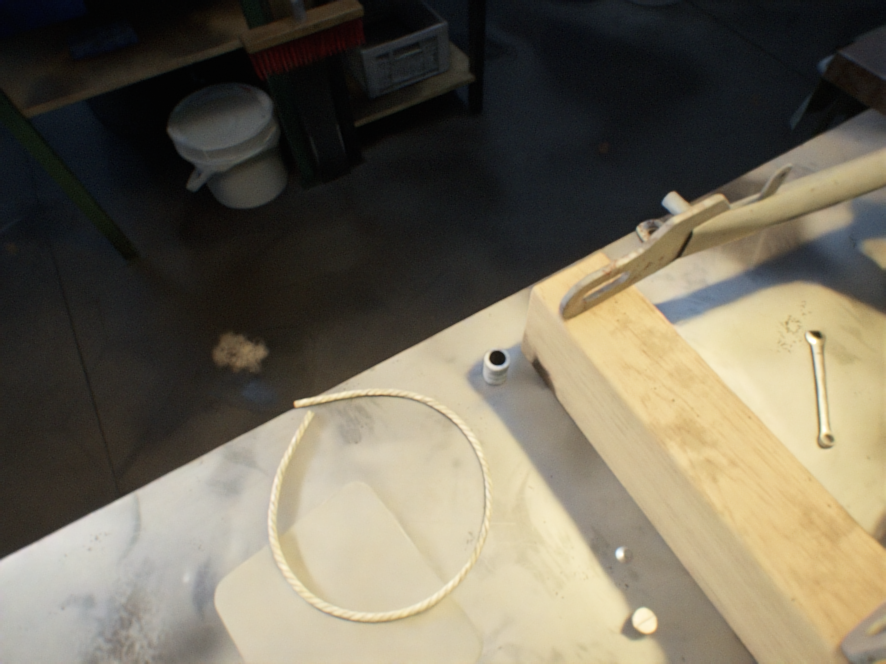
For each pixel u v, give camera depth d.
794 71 2.057
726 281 0.533
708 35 2.185
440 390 0.478
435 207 1.725
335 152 1.710
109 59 1.327
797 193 0.404
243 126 1.583
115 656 0.378
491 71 2.082
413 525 0.420
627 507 0.424
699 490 0.331
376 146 1.875
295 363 1.449
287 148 1.879
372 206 1.732
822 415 0.455
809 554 0.310
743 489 0.330
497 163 1.823
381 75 1.800
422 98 1.768
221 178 1.613
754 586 0.324
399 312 1.526
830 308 0.515
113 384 1.426
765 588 0.314
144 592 0.399
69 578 0.405
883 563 0.307
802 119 1.916
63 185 1.365
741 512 0.323
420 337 1.484
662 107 1.959
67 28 1.399
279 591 0.394
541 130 1.904
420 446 0.453
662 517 0.393
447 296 1.551
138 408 1.390
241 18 1.410
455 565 0.405
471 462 0.445
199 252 1.649
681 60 2.102
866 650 0.260
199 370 1.443
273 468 0.445
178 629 0.386
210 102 1.641
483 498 0.430
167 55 1.332
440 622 0.382
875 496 0.425
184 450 1.331
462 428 0.456
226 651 0.379
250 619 0.385
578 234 1.660
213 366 1.449
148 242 1.673
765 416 0.461
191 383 1.424
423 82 1.799
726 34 2.187
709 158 1.821
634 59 2.109
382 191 1.765
